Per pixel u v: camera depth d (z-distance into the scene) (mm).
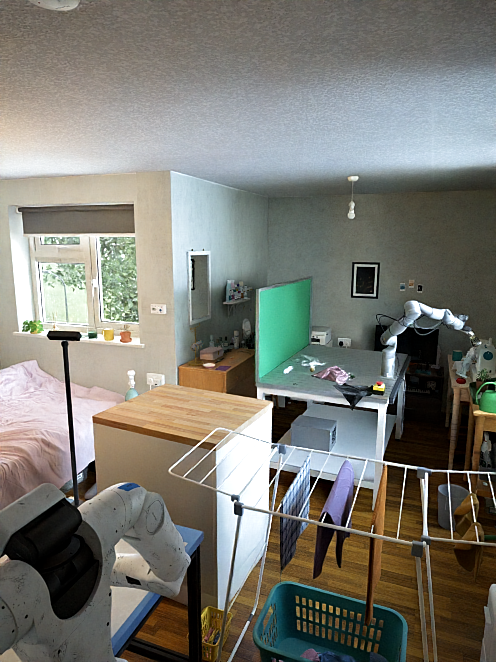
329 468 3342
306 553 2785
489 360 3626
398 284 5056
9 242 4085
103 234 3844
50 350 4135
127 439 2369
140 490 975
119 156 2848
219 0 1000
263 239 5369
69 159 2960
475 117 1928
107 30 1145
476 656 2097
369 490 3494
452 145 2486
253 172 3484
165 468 2287
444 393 5084
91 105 1779
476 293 4793
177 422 2372
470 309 4840
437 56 1297
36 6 1029
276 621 2140
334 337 5420
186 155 2806
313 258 5345
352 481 1939
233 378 3713
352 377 3489
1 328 4307
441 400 4696
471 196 4653
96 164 3149
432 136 2277
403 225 4931
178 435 2214
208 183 3978
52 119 1986
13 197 3978
